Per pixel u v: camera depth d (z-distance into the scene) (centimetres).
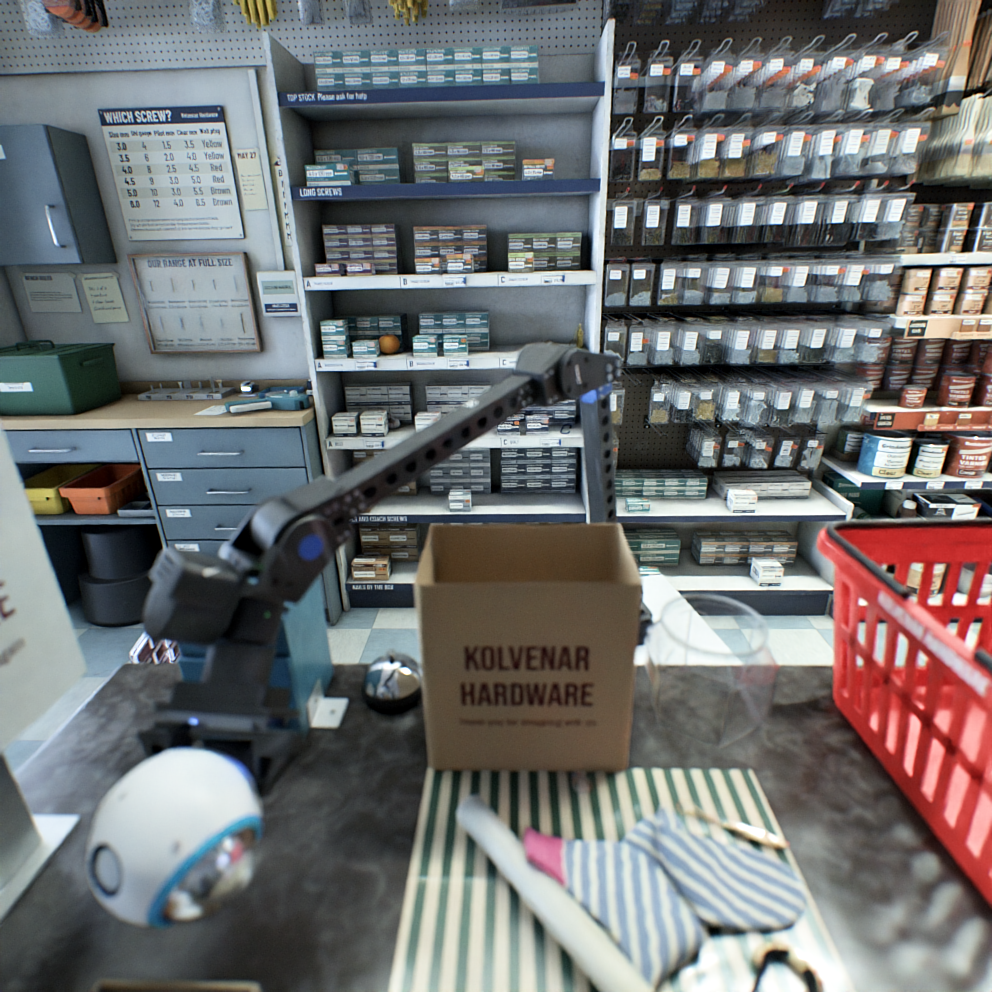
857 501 243.4
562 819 60.1
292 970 47.9
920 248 195.1
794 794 62.4
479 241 206.2
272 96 177.1
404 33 195.5
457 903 52.5
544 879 50.7
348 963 48.3
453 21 193.8
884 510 247.1
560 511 229.6
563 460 241.9
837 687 73.7
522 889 50.9
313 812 61.6
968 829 53.1
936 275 194.2
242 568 50.0
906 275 194.6
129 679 82.0
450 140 207.0
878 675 64.1
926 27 190.6
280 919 51.6
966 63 173.2
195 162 213.0
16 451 213.3
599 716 62.6
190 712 48.2
